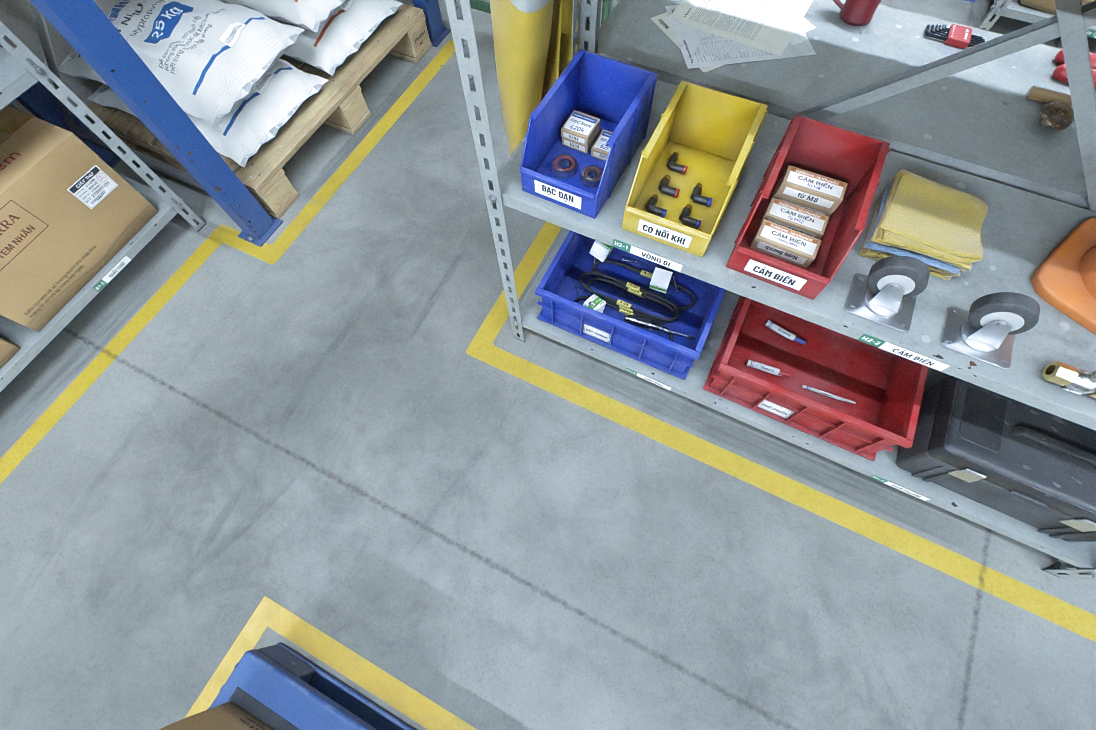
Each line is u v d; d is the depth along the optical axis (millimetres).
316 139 1819
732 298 1367
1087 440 1007
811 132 803
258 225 1605
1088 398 720
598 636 1149
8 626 1189
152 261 1614
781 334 1296
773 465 1299
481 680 1120
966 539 1214
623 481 1291
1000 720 1067
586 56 872
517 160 934
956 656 1116
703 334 1158
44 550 1257
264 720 978
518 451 1330
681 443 1328
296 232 1648
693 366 1288
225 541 1255
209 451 1351
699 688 1104
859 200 780
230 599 1201
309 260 1600
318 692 1013
